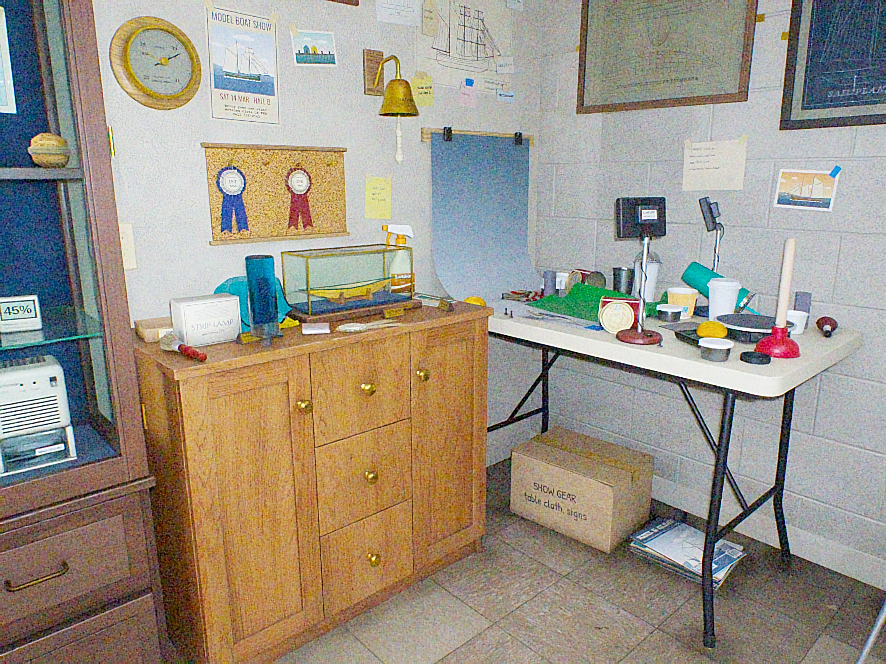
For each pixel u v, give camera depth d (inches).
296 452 57.05
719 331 61.21
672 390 87.54
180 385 48.79
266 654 60.18
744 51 72.89
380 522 65.52
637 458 83.57
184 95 60.84
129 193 59.85
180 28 60.34
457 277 87.52
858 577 72.98
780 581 72.98
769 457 78.99
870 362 69.05
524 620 66.66
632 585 72.38
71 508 45.69
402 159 73.90
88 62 41.81
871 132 65.60
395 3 75.94
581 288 84.50
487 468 101.87
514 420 94.50
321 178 72.90
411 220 83.53
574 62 90.75
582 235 94.53
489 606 68.87
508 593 71.04
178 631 60.65
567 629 65.31
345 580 63.65
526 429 108.46
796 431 76.19
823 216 70.21
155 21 58.04
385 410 63.34
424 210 84.73
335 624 65.43
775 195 73.48
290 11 67.41
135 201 60.33
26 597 44.91
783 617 66.95
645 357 60.60
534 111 95.98
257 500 55.53
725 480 83.83
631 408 93.04
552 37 92.84
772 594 70.69
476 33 85.44
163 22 58.55
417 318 65.50
